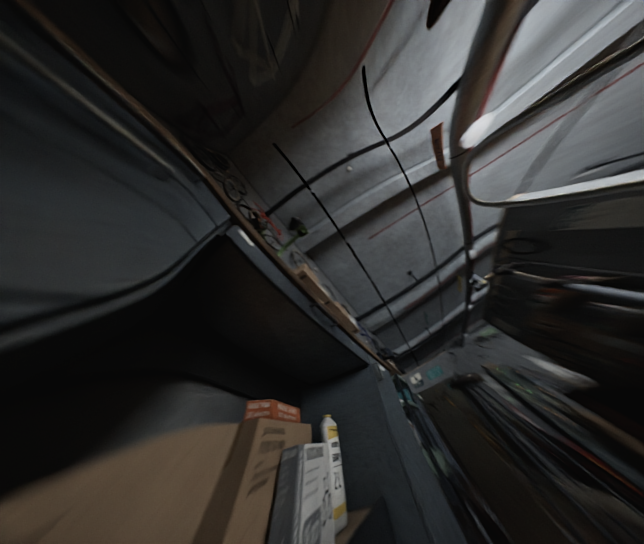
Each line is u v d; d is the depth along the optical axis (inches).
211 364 26.34
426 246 174.17
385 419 26.99
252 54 59.13
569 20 101.40
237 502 13.54
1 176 7.33
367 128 104.63
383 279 190.31
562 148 134.36
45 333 5.92
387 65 88.92
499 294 125.82
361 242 162.72
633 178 69.43
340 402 35.68
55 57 12.90
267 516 14.69
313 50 82.61
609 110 127.62
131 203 9.15
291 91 87.25
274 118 93.22
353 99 92.79
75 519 9.32
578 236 80.61
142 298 7.49
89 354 18.05
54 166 8.35
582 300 95.99
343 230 154.18
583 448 203.33
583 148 137.93
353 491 24.02
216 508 14.41
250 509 14.00
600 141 137.74
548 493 115.18
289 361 34.63
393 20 84.42
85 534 9.41
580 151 138.75
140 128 13.94
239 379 30.20
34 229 6.73
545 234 85.31
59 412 17.89
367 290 195.69
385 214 150.08
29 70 11.02
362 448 25.67
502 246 99.26
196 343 26.02
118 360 18.61
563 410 158.94
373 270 181.86
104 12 47.57
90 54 49.49
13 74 10.31
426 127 106.63
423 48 89.83
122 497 9.87
